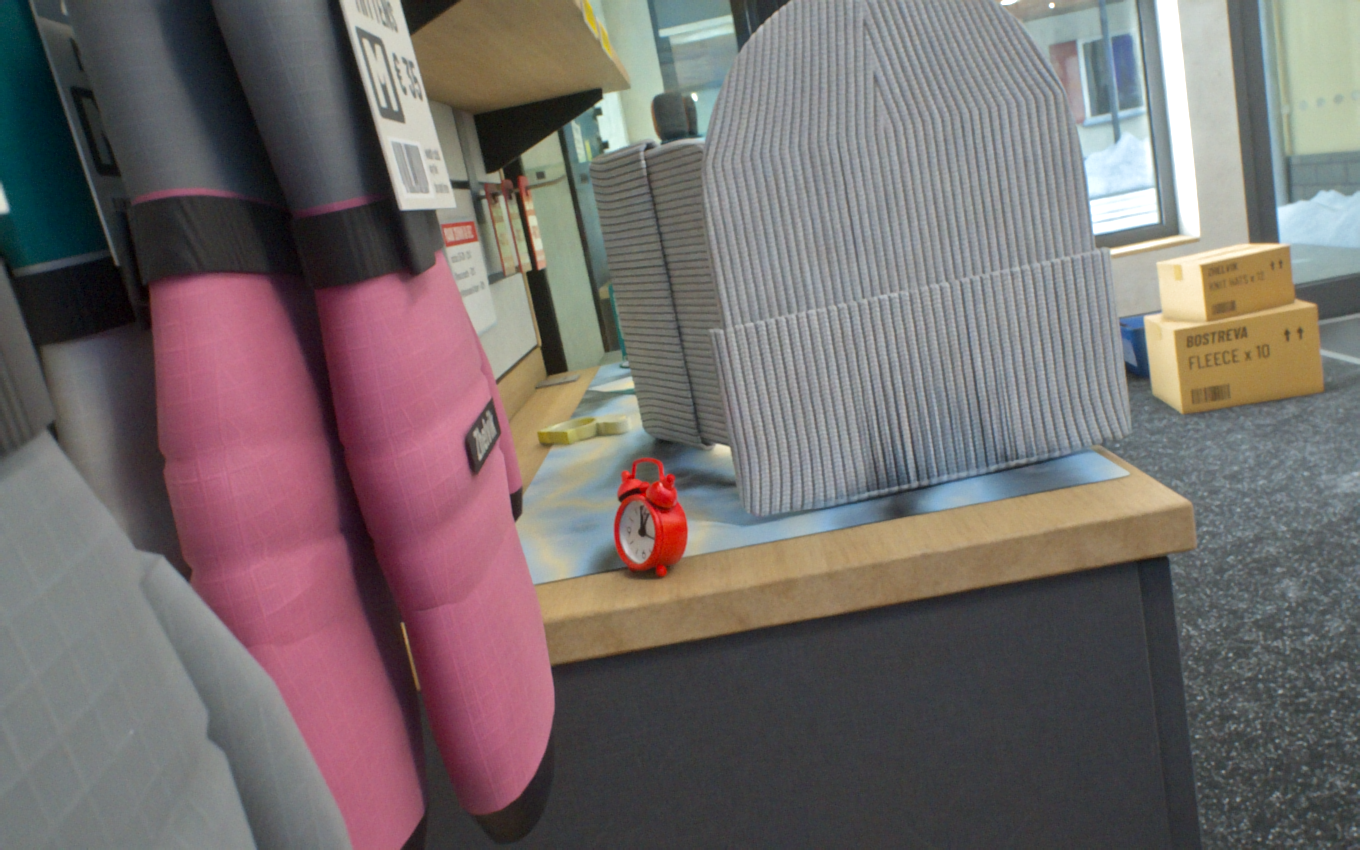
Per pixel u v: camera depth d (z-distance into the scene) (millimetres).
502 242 1199
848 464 612
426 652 319
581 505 738
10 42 285
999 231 600
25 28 291
